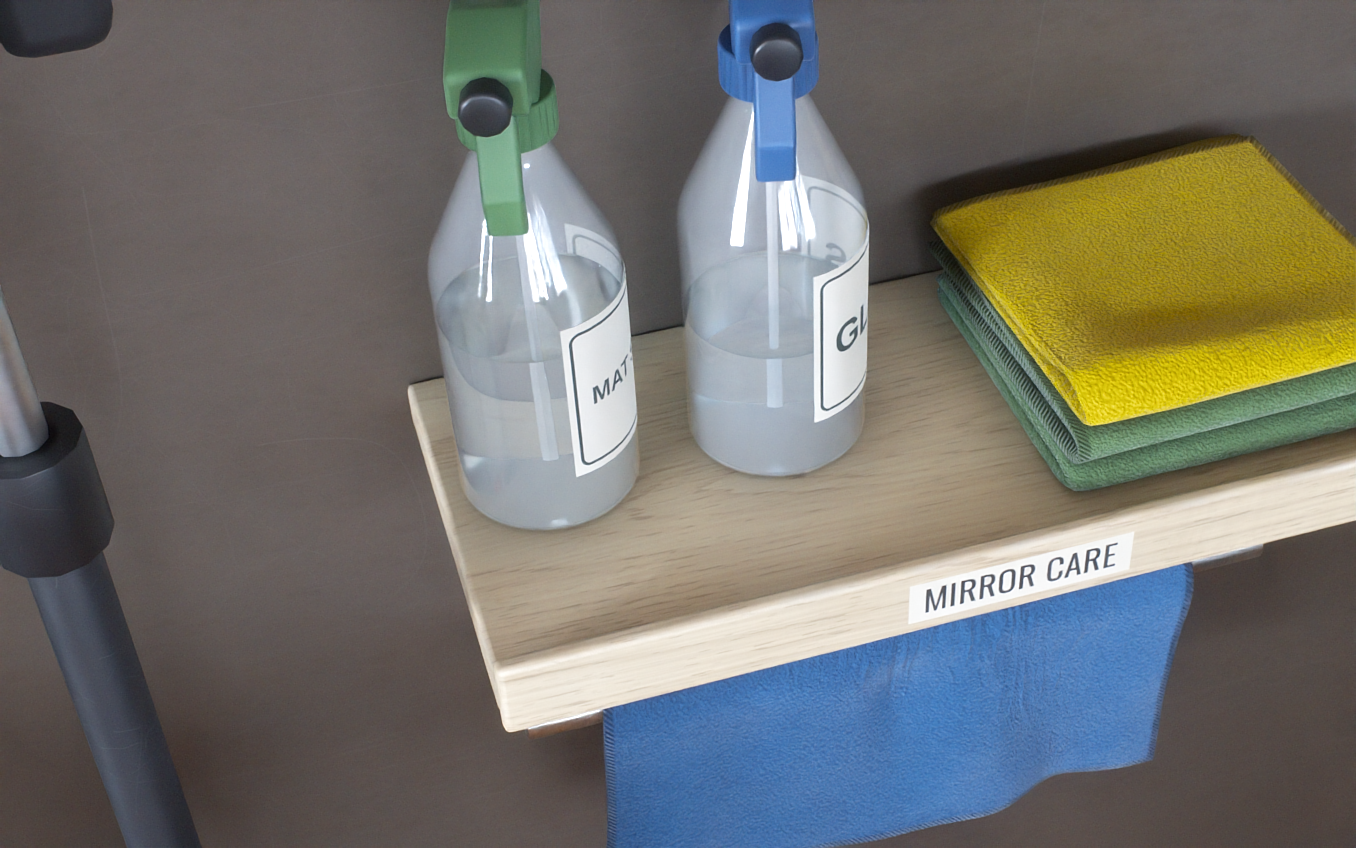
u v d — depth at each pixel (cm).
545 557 75.5
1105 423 73.9
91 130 72.8
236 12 71.5
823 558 74.8
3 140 72.0
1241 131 88.7
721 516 76.8
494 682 71.3
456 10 63.4
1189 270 79.4
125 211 75.2
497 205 65.2
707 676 72.7
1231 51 85.7
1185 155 85.4
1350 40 87.2
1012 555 73.4
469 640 94.9
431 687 96.2
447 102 62.0
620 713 87.8
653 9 76.3
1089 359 74.5
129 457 82.5
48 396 79.4
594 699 71.8
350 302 80.8
